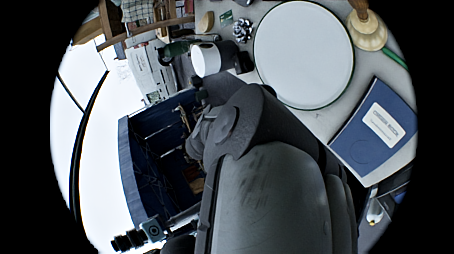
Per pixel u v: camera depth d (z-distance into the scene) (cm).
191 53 37.7
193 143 7.1
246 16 27.7
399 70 6.5
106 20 22.9
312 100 25.3
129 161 149.2
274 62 29.1
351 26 9.4
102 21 22.2
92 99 79.8
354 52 12.2
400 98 7.6
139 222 97.5
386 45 6.8
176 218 51.8
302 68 23.7
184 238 5.3
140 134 269.3
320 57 18.9
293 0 14.7
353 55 12.6
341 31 12.4
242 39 33.3
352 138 19.2
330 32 14.2
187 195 302.5
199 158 8.0
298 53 22.5
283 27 21.4
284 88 30.7
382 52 8.2
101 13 18.3
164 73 430.5
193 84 272.0
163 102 263.1
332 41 15.0
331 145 24.6
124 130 186.8
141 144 282.7
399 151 9.7
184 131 374.6
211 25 40.9
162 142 339.6
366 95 13.9
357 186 45.9
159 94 476.4
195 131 6.4
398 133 9.2
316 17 14.5
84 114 63.1
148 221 43.3
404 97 7.1
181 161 369.9
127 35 36.2
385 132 11.9
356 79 15.1
